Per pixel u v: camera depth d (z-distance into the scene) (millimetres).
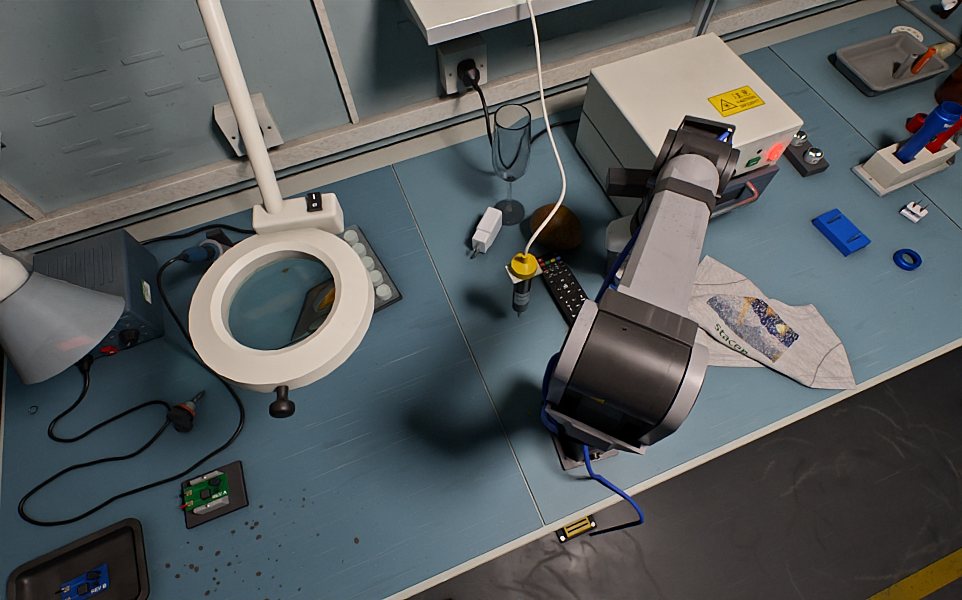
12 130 670
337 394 735
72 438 715
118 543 646
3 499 678
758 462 1420
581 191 900
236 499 663
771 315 761
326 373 380
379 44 766
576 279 795
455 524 650
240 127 387
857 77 992
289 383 369
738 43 1082
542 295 803
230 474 678
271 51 713
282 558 636
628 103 754
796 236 844
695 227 388
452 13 583
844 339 755
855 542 1320
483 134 976
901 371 733
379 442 701
